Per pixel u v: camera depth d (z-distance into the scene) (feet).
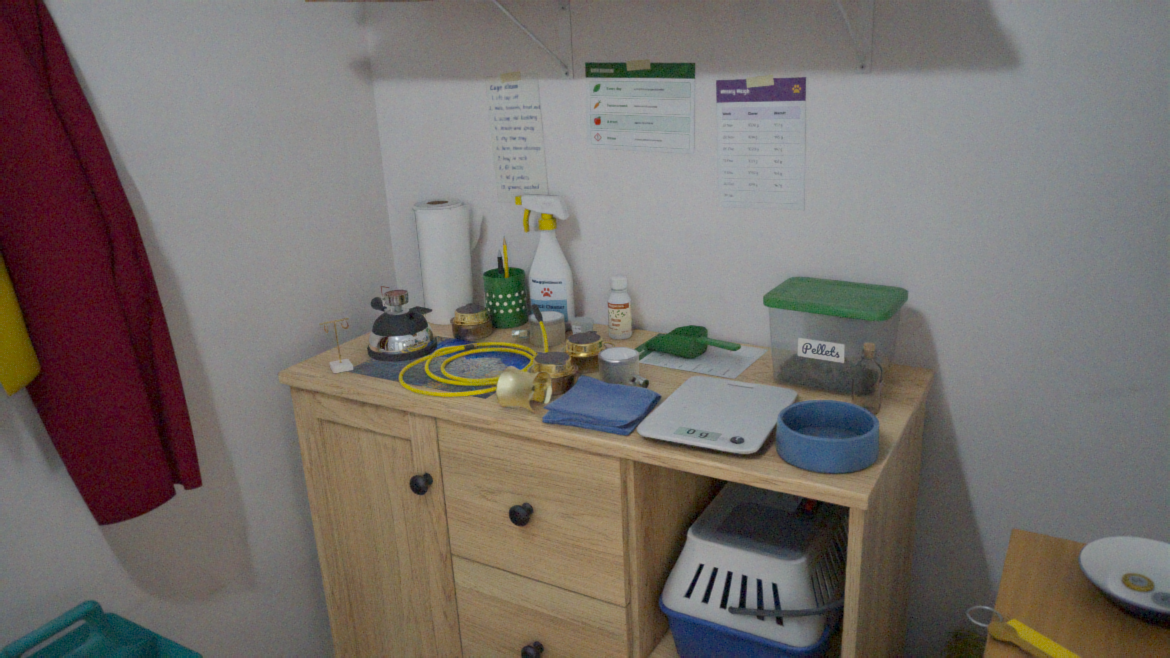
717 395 4.234
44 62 3.901
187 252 4.894
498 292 5.460
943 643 5.087
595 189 5.340
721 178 4.907
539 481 4.293
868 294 4.332
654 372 4.715
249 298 5.298
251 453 5.453
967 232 4.350
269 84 5.231
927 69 4.218
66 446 4.188
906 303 4.607
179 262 4.859
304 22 5.397
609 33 4.987
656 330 5.424
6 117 3.755
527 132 5.454
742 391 4.265
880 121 4.398
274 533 5.692
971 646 4.796
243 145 5.126
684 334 5.055
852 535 3.603
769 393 4.226
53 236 3.880
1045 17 3.910
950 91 4.197
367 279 6.146
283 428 5.652
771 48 4.559
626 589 4.248
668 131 4.982
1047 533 4.596
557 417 4.131
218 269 5.083
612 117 5.131
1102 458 4.348
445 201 5.659
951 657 4.702
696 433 3.848
